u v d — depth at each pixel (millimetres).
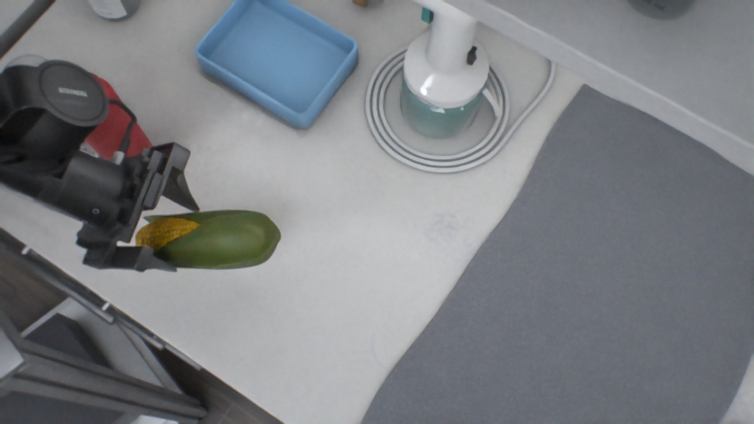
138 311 784
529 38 452
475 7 457
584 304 788
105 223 602
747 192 831
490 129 855
